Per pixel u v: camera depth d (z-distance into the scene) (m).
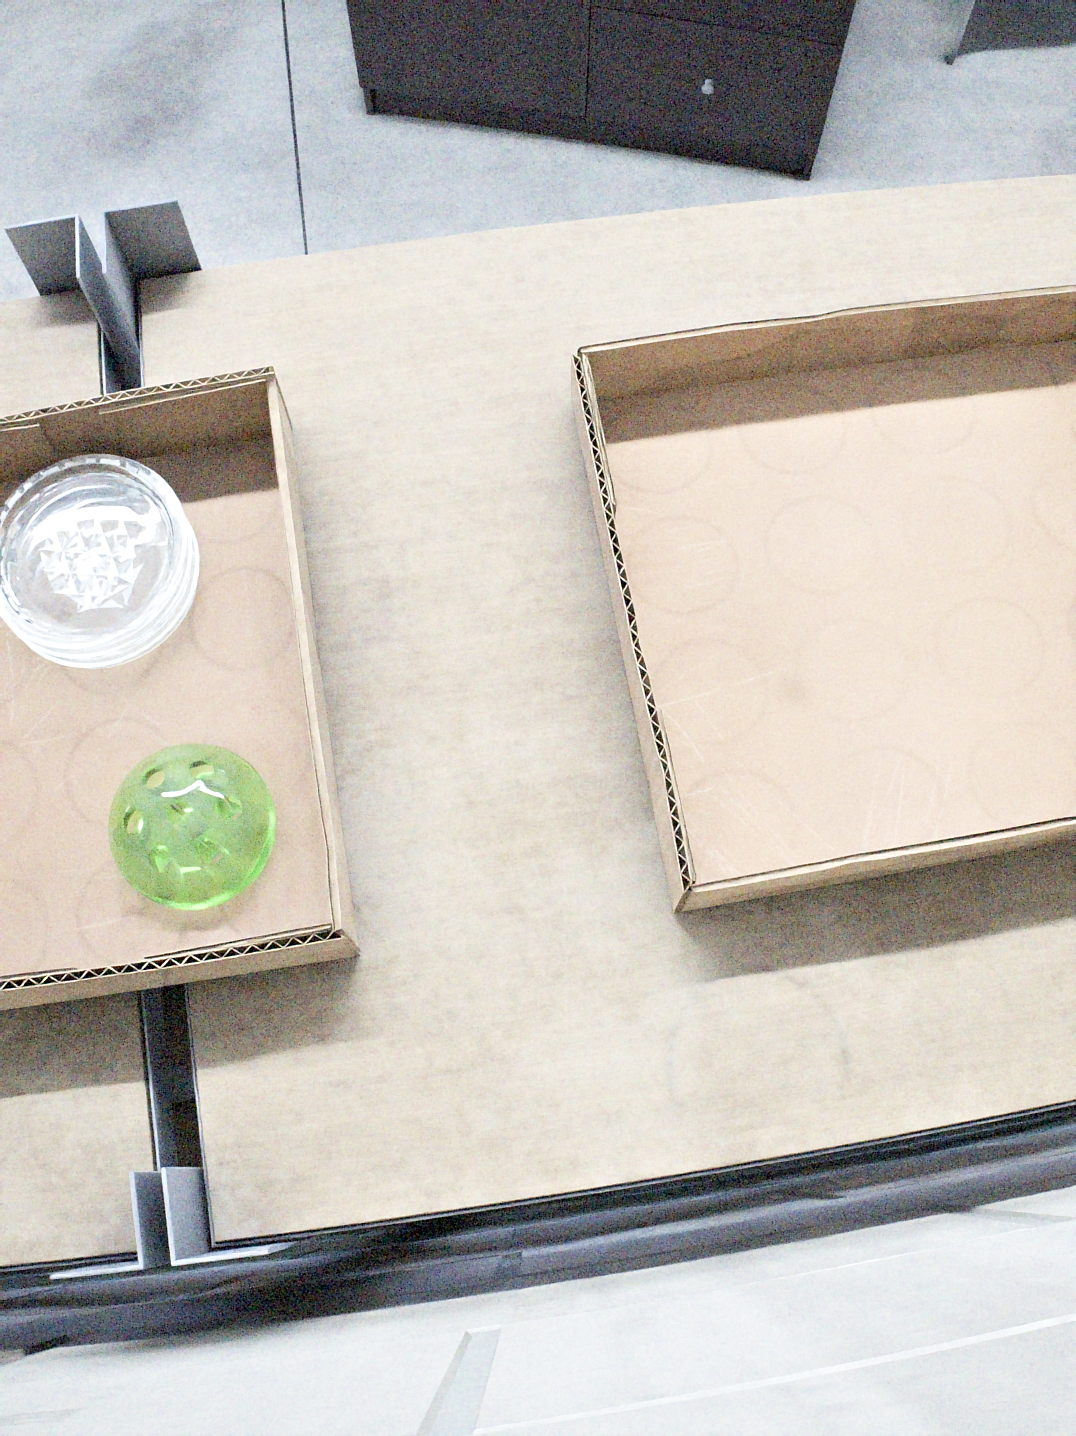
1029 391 0.668
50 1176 0.556
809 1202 0.887
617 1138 0.566
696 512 0.644
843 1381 0.264
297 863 0.593
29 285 2.697
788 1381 0.275
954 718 0.618
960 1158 1.081
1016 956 0.591
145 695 0.613
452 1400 0.333
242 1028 0.576
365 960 0.585
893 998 0.585
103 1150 0.559
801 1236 0.630
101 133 2.811
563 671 0.625
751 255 0.691
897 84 2.885
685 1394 0.286
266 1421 0.322
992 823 0.604
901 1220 0.618
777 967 0.588
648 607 0.630
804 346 0.644
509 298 0.681
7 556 0.632
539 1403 0.303
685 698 0.618
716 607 0.631
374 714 0.617
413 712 0.618
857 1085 0.574
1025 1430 0.197
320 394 0.663
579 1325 0.433
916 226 0.699
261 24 2.903
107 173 2.780
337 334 0.673
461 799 0.607
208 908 0.586
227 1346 0.520
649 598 0.631
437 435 0.658
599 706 0.620
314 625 0.614
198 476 0.645
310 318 0.676
